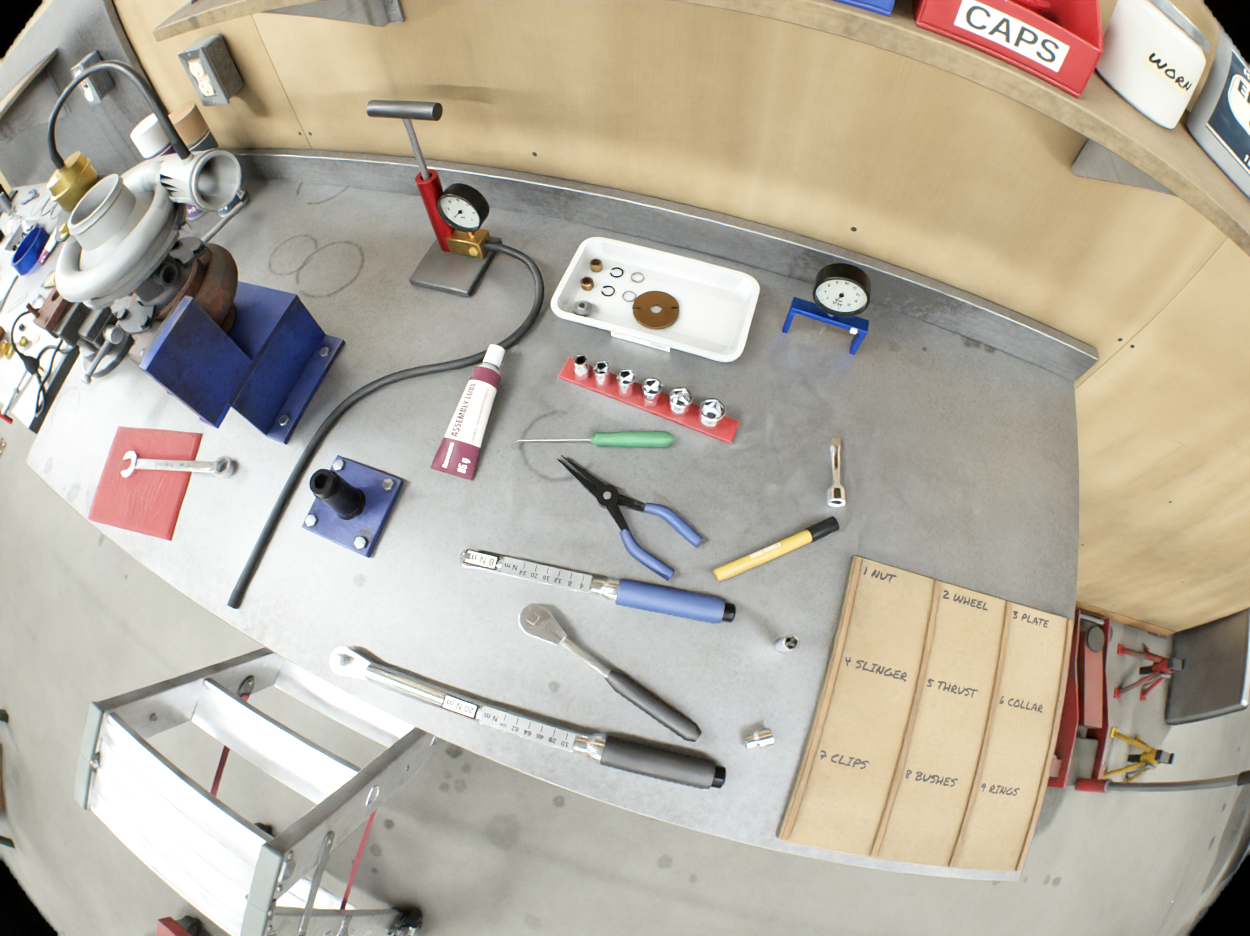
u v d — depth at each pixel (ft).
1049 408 2.005
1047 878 3.405
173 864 1.663
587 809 3.969
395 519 1.854
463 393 1.964
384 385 2.054
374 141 2.308
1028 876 3.451
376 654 1.672
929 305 2.075
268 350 1.842
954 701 1.554
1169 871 3.021
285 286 2.294
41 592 4.511
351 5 1.436
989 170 1.506
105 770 1.804
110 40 1.625
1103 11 0.811
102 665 4.248
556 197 2.267
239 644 4.440
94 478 1.923
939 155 1.549
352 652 1.620
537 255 2.307
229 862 1.713
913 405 2.009
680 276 2.237
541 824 3.917
